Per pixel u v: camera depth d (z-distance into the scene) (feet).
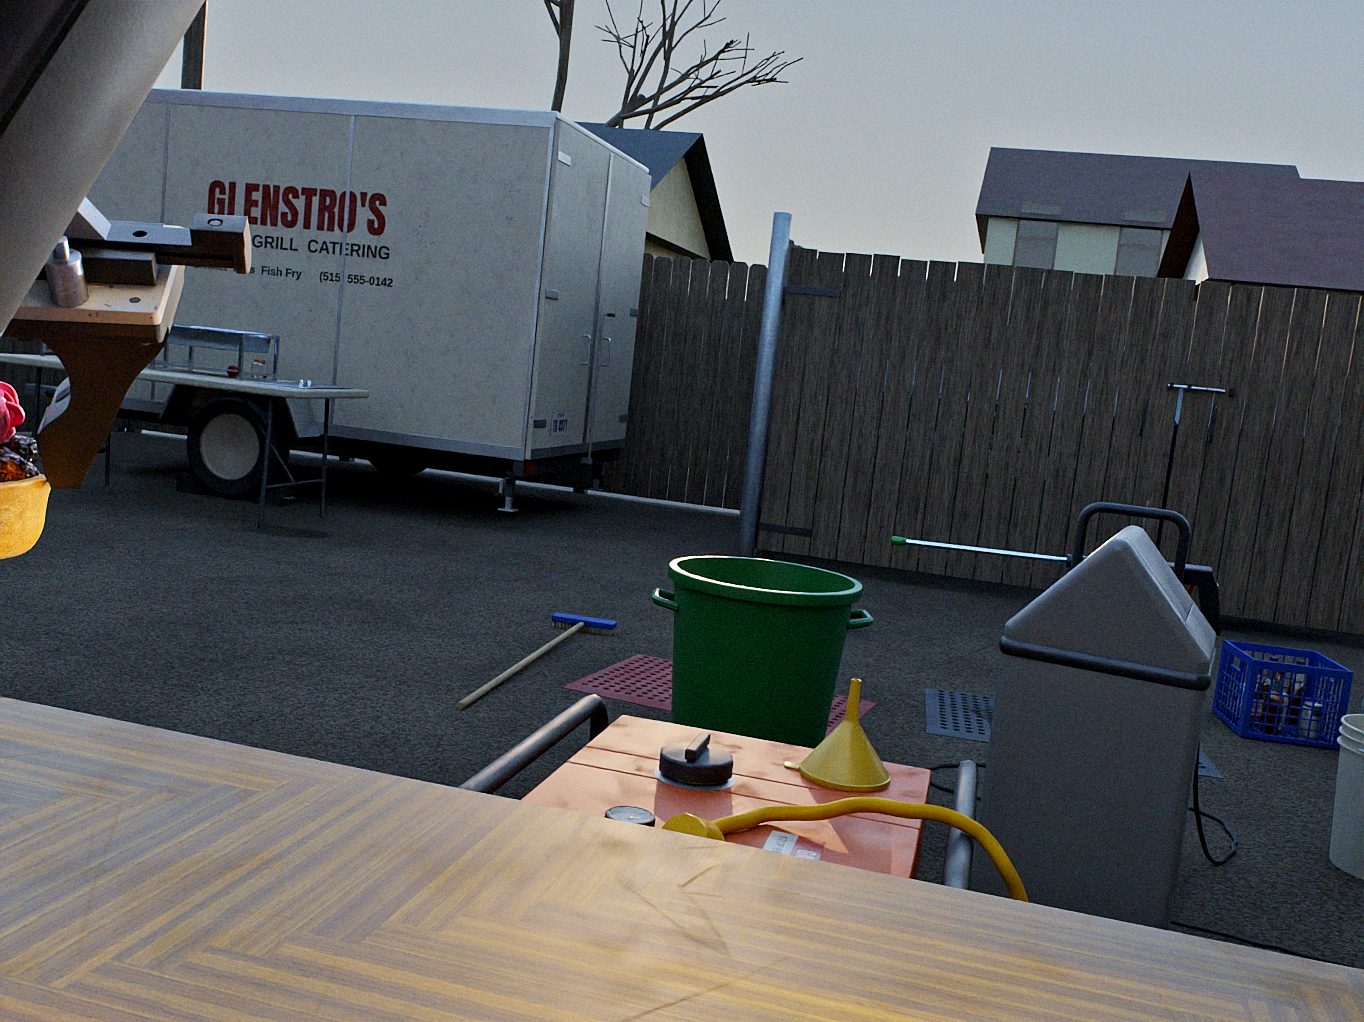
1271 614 20.902
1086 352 21.265
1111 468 21.331
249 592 16.294
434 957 2.413
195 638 13.747
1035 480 21.662
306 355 24.204
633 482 30.822
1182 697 7.494
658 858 3.004
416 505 26.075
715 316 29.938
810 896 2.879
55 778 3.101
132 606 14.883
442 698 12.479
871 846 4.451
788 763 5.265
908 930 2.755
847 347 22.266
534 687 13.234
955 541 22.095
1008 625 7.924
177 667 12.573
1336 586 20.614
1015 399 21.625
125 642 13.287
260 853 2.795
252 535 20.499
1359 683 18.064
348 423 24.109
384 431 23.922
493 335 23.202
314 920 2.510
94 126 0.371
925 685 15.160
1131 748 7.635
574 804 4.552
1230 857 10.352
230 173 24.264
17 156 0.350
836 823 4.643
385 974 2.330
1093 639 7.688
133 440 32.570
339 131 23.612
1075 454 21.458
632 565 21.519
